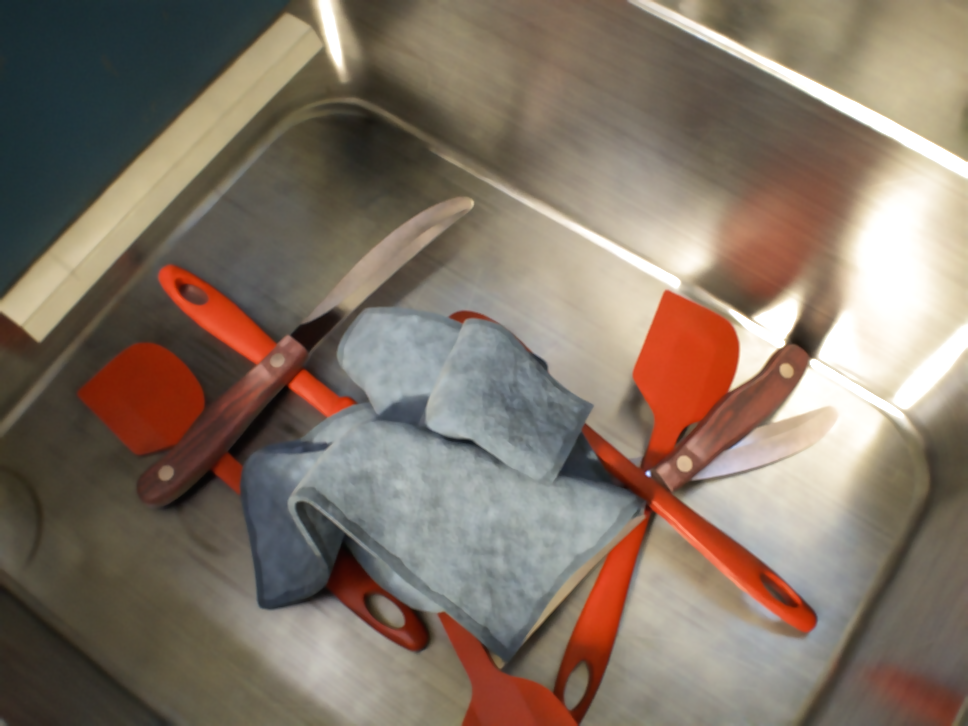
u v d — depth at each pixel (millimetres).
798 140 431
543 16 465
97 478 524
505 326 556
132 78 359
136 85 363
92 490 522
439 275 569
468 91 545
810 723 466
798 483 519
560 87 498
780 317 536
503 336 473
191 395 537
